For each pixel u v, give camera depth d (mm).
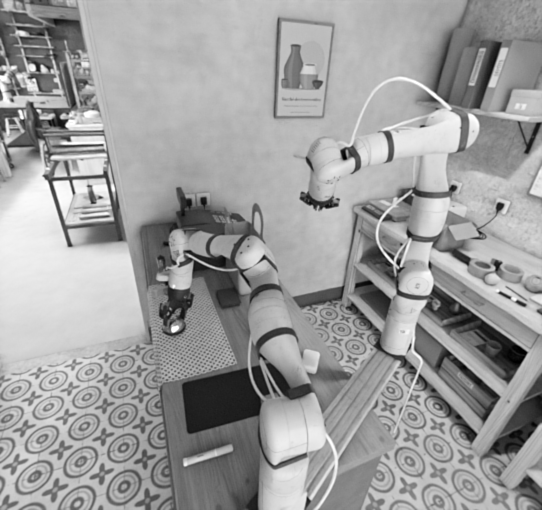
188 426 893
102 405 1940
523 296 1538
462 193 2263
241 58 1715
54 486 1567
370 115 2160
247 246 808
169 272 1148
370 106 2127
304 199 1019
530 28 1746
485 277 1608
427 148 755
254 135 1939
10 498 1517
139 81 1599
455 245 1919
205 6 1551
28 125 5100
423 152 762
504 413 1605
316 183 833
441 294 2264
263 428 539
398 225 2180
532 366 1446
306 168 2175
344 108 2067
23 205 4404
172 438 864
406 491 1619
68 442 1747
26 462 1653
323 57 1850
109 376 2118
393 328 1066
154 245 1751
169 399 963
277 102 1876
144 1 1461
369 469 905
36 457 1675
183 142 1811
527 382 1478
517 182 1921
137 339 2409
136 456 1702
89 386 2048
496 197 2048
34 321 2519
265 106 1880
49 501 1514
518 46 1595
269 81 1822
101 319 2572
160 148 1782
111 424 1843
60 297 2781
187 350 1127
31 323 2499
